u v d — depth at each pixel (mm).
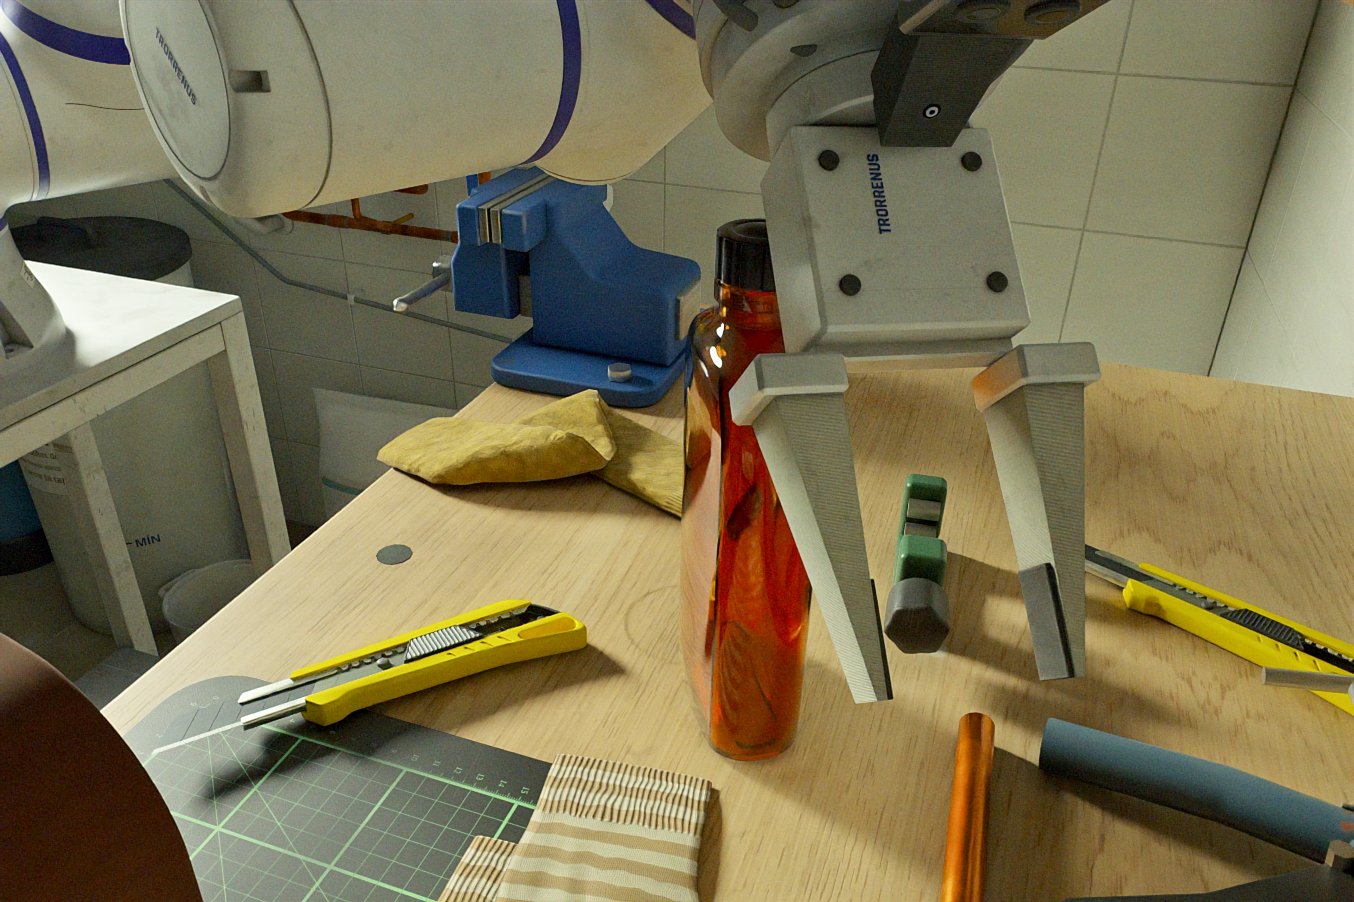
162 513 1732
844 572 272
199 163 338
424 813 393
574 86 381
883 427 688
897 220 297
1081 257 1390
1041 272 1416
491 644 465
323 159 325
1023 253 1412
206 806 394
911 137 289
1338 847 349
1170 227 1336
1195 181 1302
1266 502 613
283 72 300
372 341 1863
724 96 323
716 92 322
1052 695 463
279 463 2089
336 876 368
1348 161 960
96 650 1788
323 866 371
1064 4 235
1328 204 997
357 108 321
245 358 1089
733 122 338
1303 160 1120
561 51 369
